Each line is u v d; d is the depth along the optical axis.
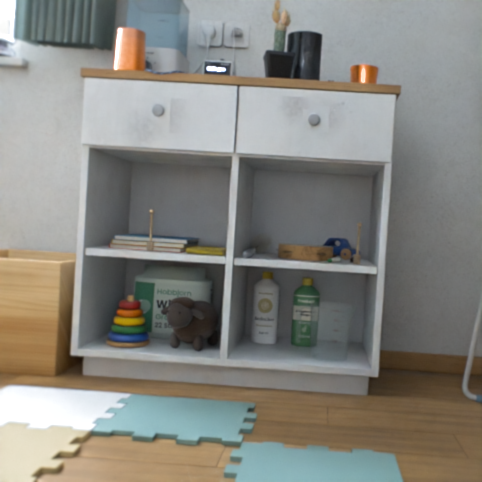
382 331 1.963
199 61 1.972
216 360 1.602
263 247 1.840
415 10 1.946
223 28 1.968
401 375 1.880
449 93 1.945
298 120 1.566
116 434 1.225
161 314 1.808
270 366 1.597
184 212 1.968
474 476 1.131
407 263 1.958
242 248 1.778
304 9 1.958
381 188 1.631
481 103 1.942
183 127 1.577
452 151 1.948
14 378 1.583
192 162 1.851
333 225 1.952
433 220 1.953
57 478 1.012
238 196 1.626
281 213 1.957
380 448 1.244
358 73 1.848
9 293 1.617
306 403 1.524
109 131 1.584
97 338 1.758
